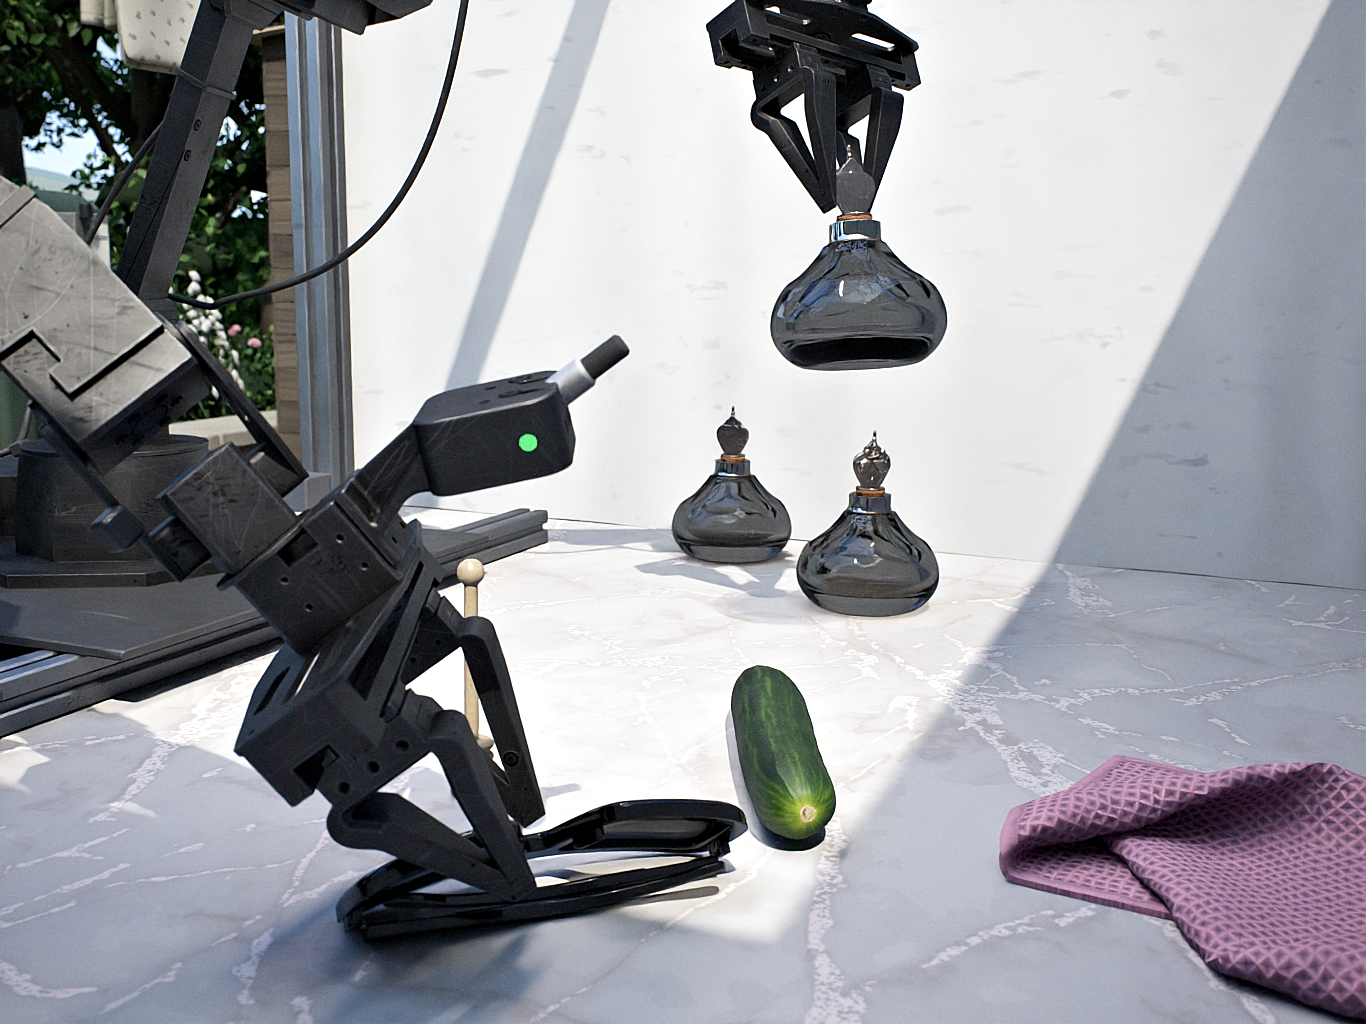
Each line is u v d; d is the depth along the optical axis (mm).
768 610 975
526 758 507
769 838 572
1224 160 1064
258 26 900
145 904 505
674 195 1242
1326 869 528
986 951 477
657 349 1271
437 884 525
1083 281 1113
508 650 860
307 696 387
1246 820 561
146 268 900
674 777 642
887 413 1196
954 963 468
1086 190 1102
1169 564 1129
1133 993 450
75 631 753
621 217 1267
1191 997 448
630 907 507
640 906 508
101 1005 434
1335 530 1072
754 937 485
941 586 1061
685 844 549
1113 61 1080
